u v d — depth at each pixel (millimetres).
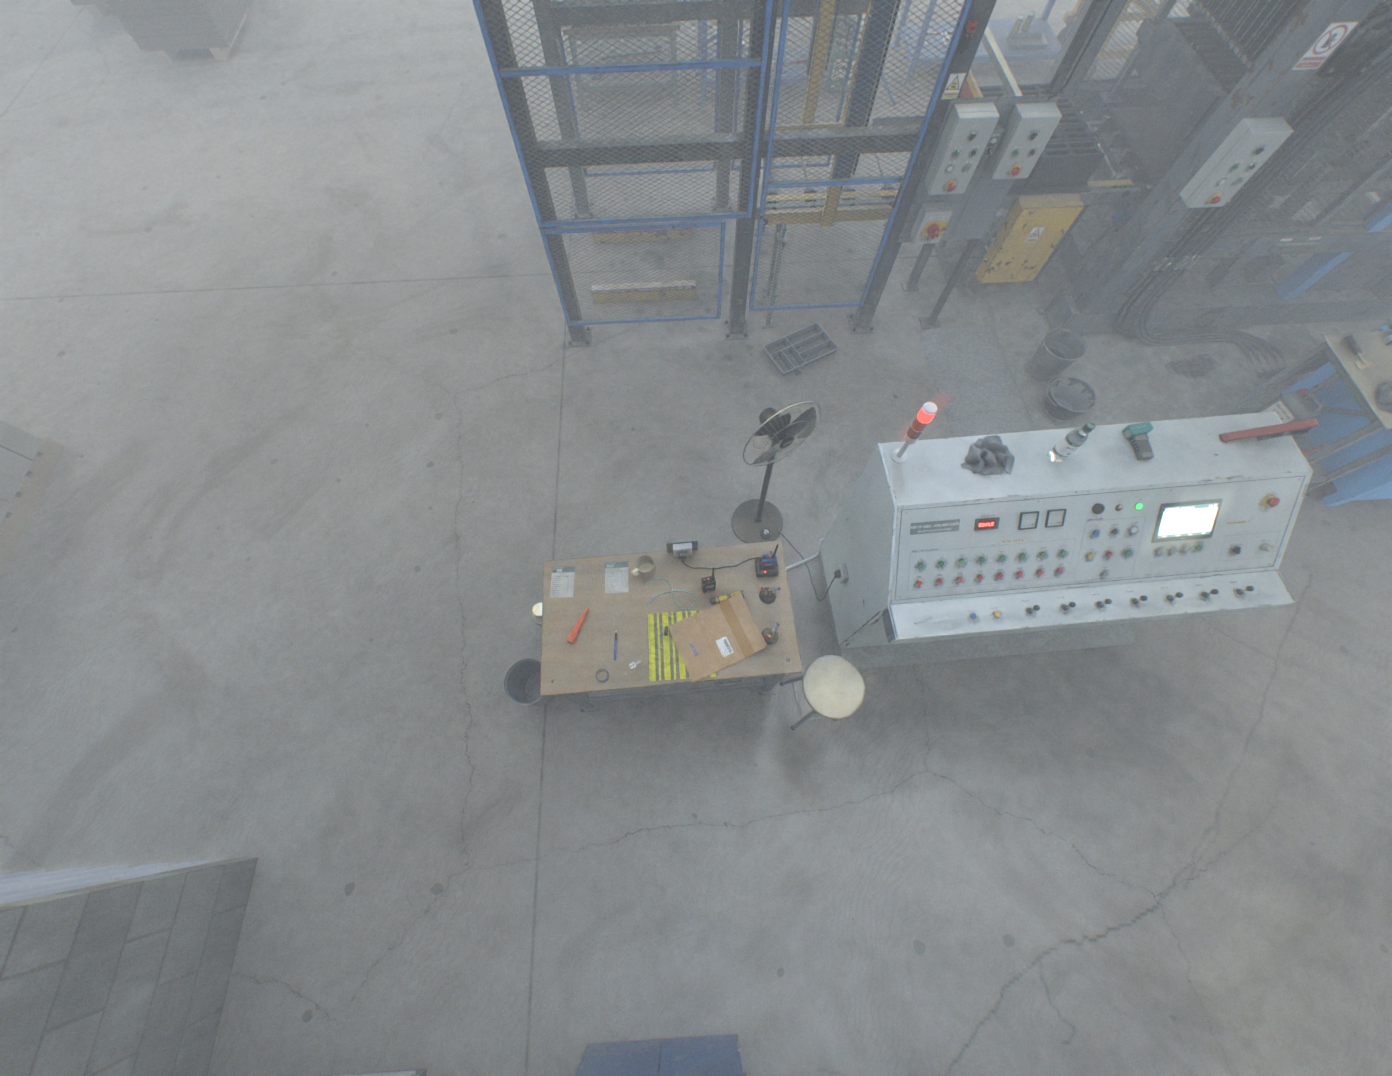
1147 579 2251
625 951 2501
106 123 5089
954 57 2459
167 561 3302
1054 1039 2361
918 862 2632
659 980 2457
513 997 2437
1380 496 3219
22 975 1726
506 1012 2416
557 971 2474
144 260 4350
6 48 5625
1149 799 2732
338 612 3163
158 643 3099
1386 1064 2318
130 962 2051
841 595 2859
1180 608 2207
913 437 1992
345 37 5648
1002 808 2722
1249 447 2161
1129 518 2145
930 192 2915
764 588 2335
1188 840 2659
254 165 4819
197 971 2319
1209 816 2700
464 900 2587
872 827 2694
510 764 2826
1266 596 2223
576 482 3496
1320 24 2315
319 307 4128
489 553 3303
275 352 3955
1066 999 2416
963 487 2100
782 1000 2424
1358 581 3181
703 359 3891
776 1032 2380
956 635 2193
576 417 3700
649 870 2629
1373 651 3017
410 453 3596
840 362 3869
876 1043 2361
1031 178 3378
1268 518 2180
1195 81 3119
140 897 2100
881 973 2460
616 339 3974
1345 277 3714
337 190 4672
